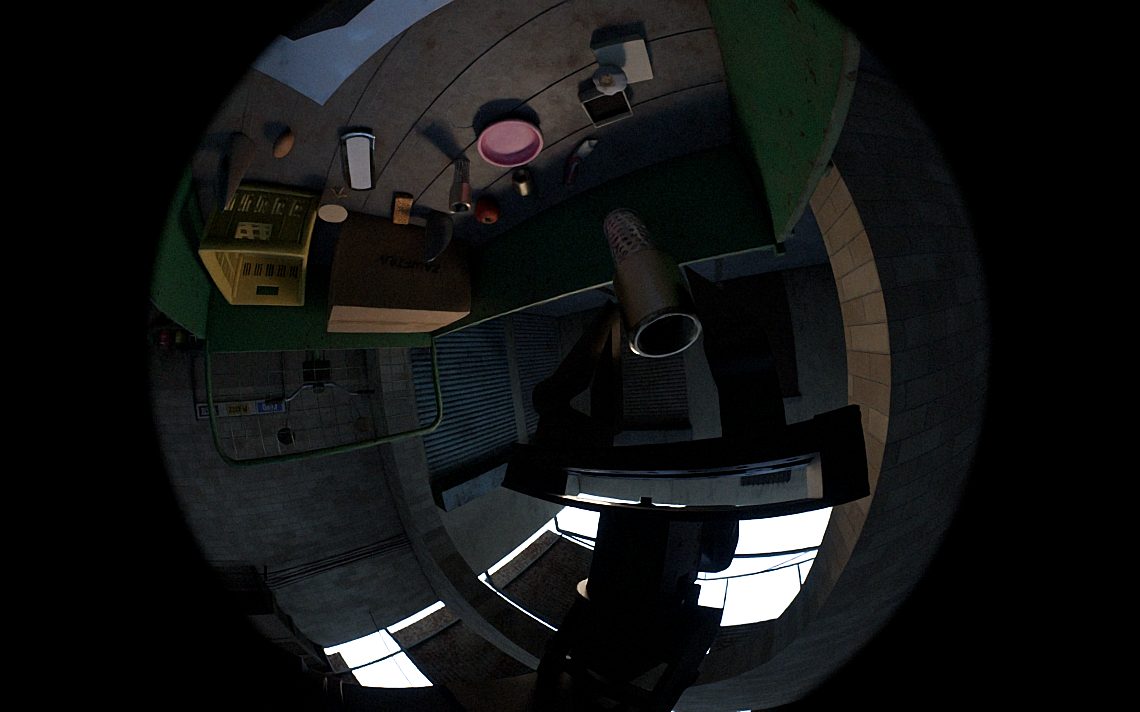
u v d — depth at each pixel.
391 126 0.260
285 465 1.220
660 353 0.141
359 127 0.227
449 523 2.686
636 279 0.130
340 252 0.416
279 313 0.457
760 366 0.058
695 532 0.077
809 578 0.437
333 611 0.819
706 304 0.090
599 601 0.053
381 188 0.402
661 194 0.484
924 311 0.191
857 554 0.229
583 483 5.395
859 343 0.450
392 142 0.297
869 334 0.387
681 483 4.195
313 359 1.012
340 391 1.955
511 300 0.729
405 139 0.301
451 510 2.776
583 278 0.598
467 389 3.426
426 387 2.894
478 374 3.649
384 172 0.360
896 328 0.272
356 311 0.479
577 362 0.126
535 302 0.679
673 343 0.141
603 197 0.561
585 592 0.059
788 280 3.162
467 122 0.314
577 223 0.603
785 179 0.224
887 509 0.206
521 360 4.503
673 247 0.479
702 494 3.951
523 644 1.199
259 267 0.357
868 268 0.341
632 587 0.055
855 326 0.466
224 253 0.175
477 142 0.343
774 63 0.084
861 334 0.434
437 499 2.594
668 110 0.320
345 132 0.218
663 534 0.061
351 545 1.514
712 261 2.804
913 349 0.228
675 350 0.139
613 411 0.134
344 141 0.227
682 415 4.232
